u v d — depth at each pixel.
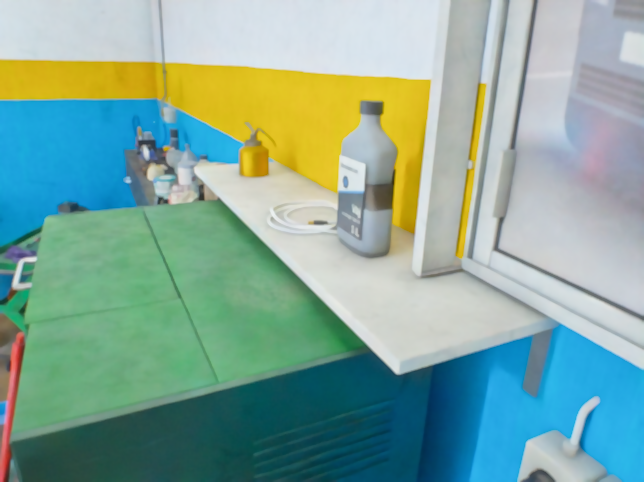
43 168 3.441
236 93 1.747
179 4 2.496
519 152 0.604
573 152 0.535
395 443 0.673
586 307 0.533
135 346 0.585
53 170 3.474
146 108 3.618
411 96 0.820
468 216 0.728
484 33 0.655
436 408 0.860
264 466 0.577
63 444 0.454
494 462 0.737
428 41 0.763
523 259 0.619
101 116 3.500
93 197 3.654
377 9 0.879
